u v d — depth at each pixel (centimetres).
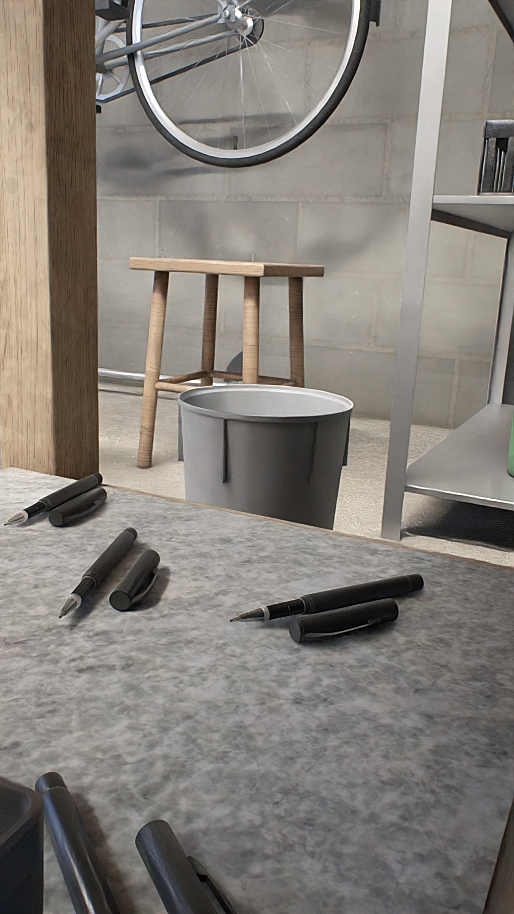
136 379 245.0
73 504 61.7
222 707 37.2
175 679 39.4
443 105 205.7
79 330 74.3
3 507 64.1
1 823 12.9
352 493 157.1
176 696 37.9
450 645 44.2
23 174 68.5
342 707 37.6
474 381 217.2
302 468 97.6
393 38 207.8
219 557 55.6
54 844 27.1
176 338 258.4
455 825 30.0
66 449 75.3
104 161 256.5
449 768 33.4
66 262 71.2
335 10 213.0
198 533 60.2
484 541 133.0
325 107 185.1
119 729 35.1
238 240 240.7
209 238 245.0
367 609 45.4
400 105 210.6
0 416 76.0
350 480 166.4
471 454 151.8
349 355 232.2
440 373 221.1
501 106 199.5
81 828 27.4
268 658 41.9
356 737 35.3
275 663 41.4
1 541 56.7
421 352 222.3
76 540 57.6
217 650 42.5
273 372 244.8
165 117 205.8
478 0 196.7
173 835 27.2
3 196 70.1
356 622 44.9
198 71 234.9
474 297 212.4
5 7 65.7
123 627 44.6
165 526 61.4
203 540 58.8
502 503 122.3
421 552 58.3
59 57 66.5
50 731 34.7
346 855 28.3
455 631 46.0
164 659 41.3
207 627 45.1
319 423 96.8
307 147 224.6
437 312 217.8
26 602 47.2
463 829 29.8
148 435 166.7
